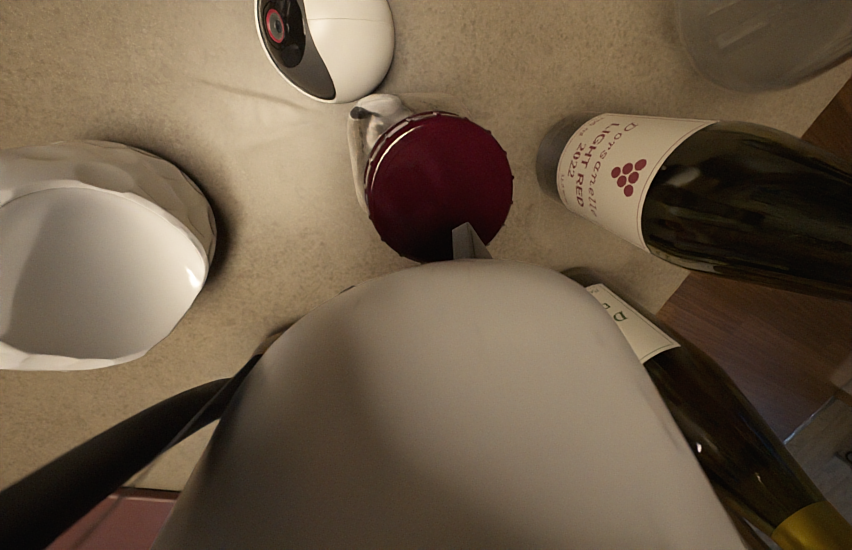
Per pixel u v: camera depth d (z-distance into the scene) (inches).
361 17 7.03
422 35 9.77
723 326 76.21
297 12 6.75
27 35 8.06
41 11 7.94
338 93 7.96
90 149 7.68
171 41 8.66
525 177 12.32
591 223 13.78
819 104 13.72
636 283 15.73
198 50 8.85
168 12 8.42
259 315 12.36
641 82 11.75
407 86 10.25
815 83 13.26
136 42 8.52
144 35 8.50
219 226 10.78
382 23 7.46
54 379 11.73
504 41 10.30
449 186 4.54
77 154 7.22
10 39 8.03
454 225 4.79
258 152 10.14
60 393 11.99
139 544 15.32
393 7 9.35
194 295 9.68
